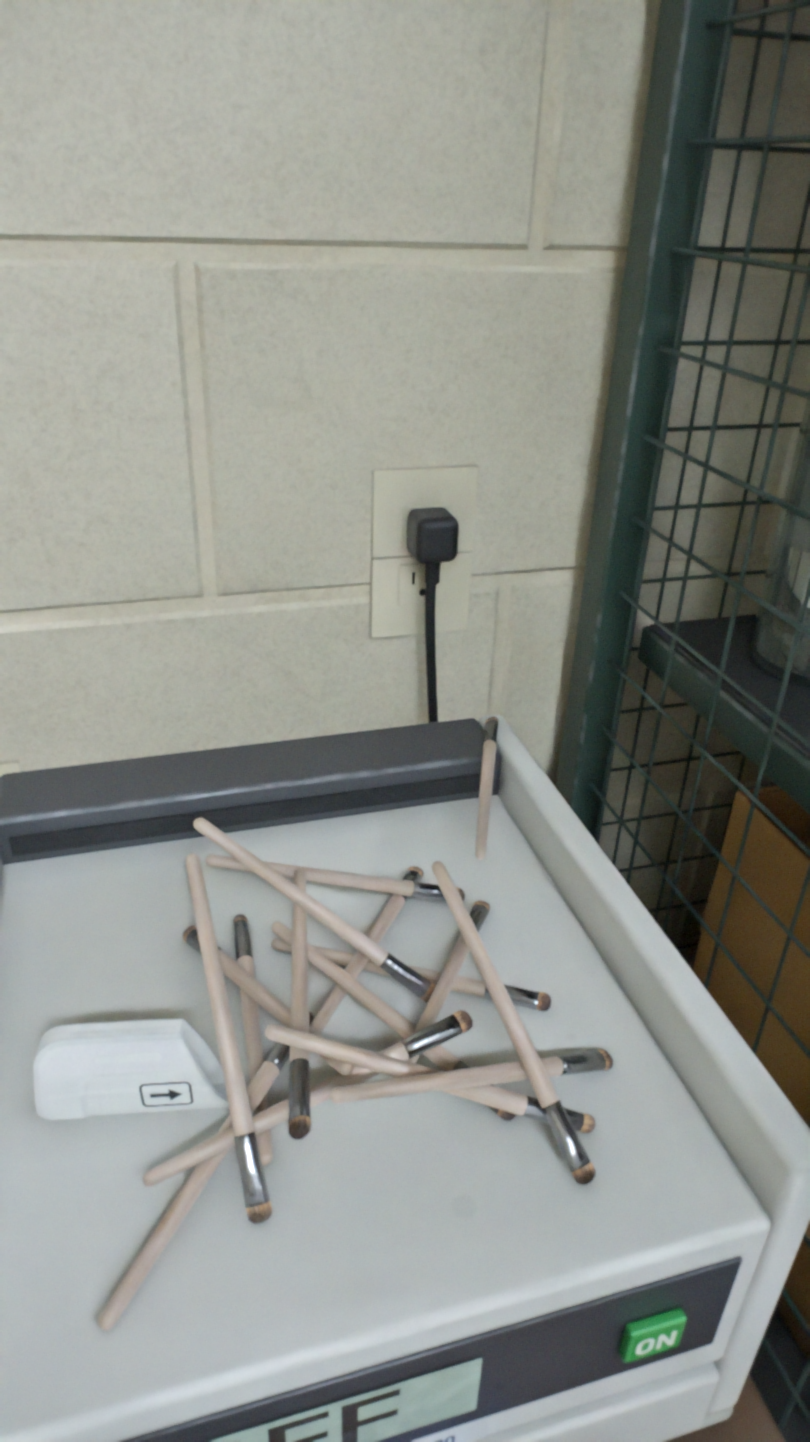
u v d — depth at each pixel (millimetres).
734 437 650
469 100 505
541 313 572
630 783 781
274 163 494
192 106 472
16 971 451
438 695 685
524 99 512
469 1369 336
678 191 510
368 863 531
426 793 576
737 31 490
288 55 473
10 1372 302
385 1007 415
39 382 513
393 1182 363
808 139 415
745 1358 407
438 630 652
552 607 676
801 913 581
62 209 478
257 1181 347
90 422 530
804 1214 357
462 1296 327
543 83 515
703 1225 352
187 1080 377
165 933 477
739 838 636
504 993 390
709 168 509
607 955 470
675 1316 357
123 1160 367
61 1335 312
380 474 586
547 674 703
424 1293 327
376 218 520
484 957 396
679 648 605
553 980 458
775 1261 370
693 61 480
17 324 497
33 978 448
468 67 498
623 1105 397
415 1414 341
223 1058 360
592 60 513
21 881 508
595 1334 352
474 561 640
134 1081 374
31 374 510
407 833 557
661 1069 414
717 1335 388
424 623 646
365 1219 350
